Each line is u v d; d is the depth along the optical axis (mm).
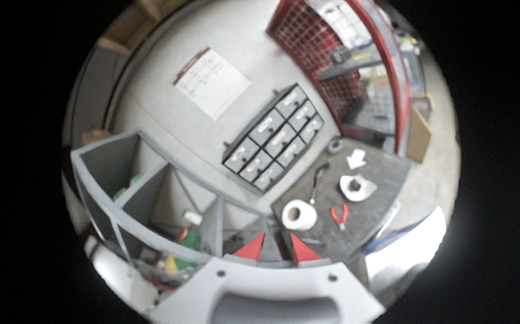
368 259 158
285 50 427
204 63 384
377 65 164
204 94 447
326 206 469
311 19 334
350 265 501
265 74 480
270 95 529
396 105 186
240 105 515
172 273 315
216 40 344
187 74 382
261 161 518
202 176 595
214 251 297
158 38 209
